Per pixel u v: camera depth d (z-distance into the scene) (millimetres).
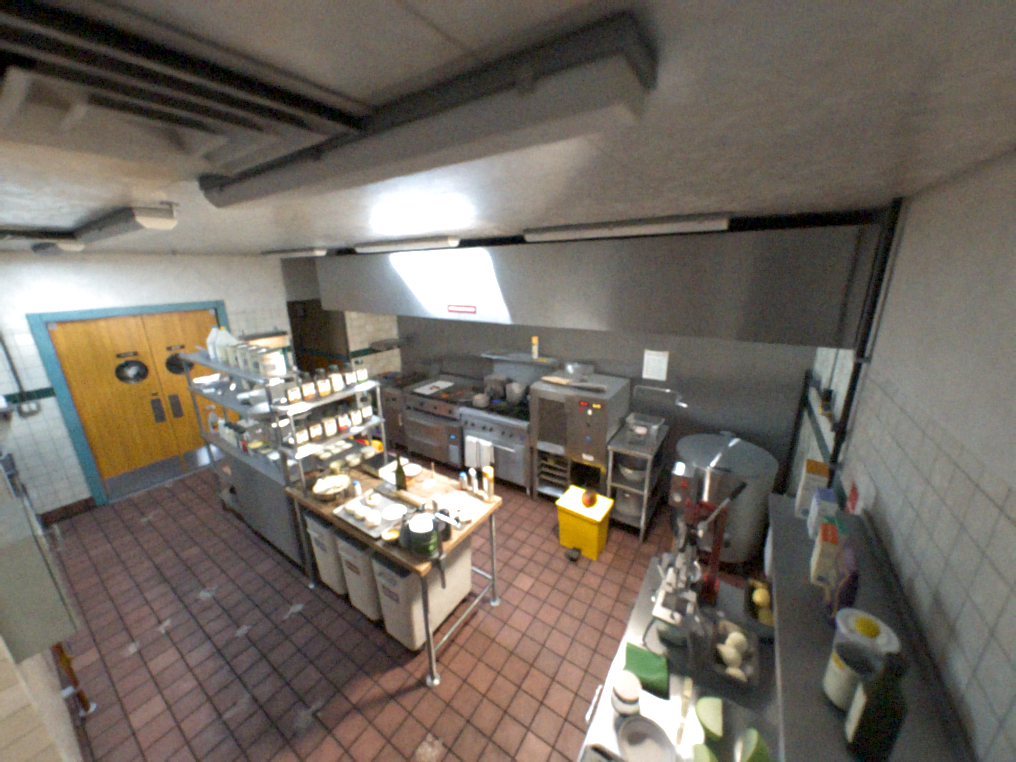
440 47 443
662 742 1191
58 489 3720
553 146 812
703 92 569
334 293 4315
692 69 502
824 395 2165
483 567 3093
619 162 944
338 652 2415
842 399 1984
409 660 2359
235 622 2633
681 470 2918
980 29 418
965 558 821
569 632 2524
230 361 2889
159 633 2556
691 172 1056
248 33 408
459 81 510
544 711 2071
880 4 377
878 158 936
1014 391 755
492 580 2700
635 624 1621
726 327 2191
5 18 329
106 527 3652
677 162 952
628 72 427
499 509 3841
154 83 463
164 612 2717
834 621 988
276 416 2540
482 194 1316
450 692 2174
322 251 3939
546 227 2381
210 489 4282
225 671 2305
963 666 770
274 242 3132
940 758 723
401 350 5643
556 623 2590
